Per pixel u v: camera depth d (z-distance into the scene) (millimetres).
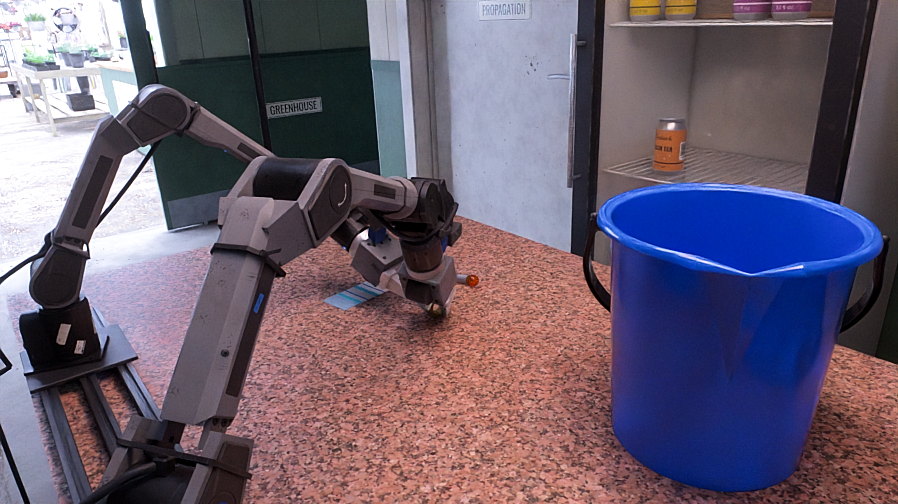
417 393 821
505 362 886
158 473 425
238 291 469
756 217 733
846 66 957
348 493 651
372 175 676
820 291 540
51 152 6626
